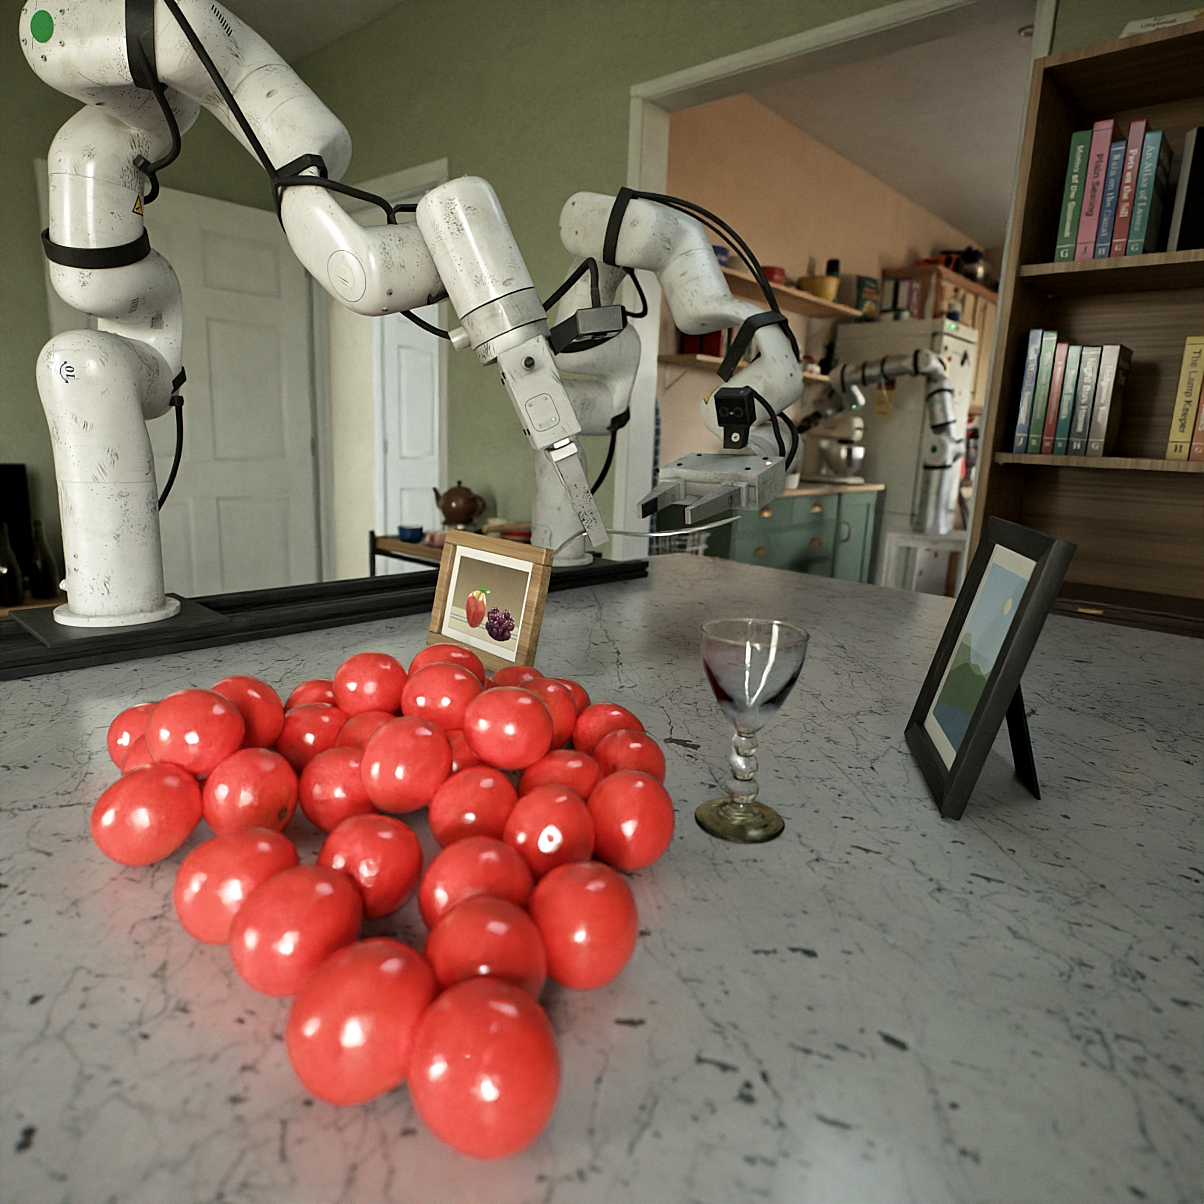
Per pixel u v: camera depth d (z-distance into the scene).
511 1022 0.294
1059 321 1.687
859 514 4.229
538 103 2.583
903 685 0.894
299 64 3.433
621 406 1.383
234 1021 0.359
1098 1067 0.352
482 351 0.720
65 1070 0.329
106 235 0.813
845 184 4.423
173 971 0.390
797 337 4.301
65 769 0.604
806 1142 0.309
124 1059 0.336
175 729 0.491
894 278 4.554
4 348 2.953
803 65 2.061
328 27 3.145
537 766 0.524
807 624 1.170
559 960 0.368
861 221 4.636
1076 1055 0.359
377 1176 0.288
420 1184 0.286
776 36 2.036
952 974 0.410
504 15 2.630
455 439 3.074
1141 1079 0.346
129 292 0.844
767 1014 0.376
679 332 3.521
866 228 4.697
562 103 2.519
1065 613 1.503
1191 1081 0.346
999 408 1.533
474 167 2.814
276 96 0.730
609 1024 0.366
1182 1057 0.360
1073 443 1.504
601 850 0.479
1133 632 1.201
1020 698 0.604
